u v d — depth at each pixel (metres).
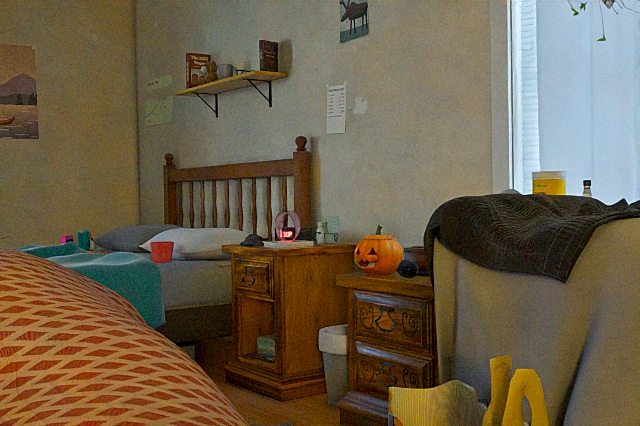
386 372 2.533
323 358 2.997
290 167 3.733
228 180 4.365
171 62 4.920
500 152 2.744
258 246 3.243
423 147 3.083
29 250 3.598
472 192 2.878
